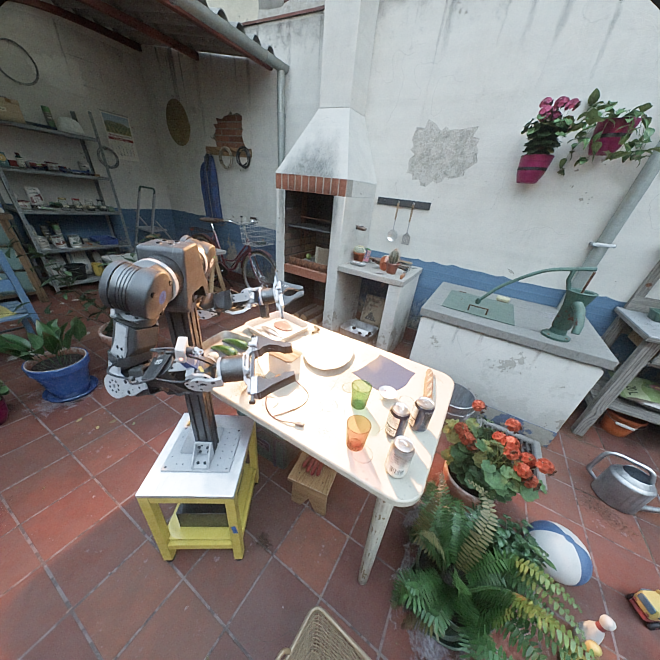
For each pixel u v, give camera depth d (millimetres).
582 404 2297
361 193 2335
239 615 1003
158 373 531
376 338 2682
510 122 1931
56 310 2836
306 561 1156
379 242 2740
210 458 978
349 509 1358
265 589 1068
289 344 603
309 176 2219
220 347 1184
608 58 1642
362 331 2940
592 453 1841
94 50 3122
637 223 1816
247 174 3262
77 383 1793
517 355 1715
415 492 731
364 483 744
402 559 1197
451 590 943
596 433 2012
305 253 2917
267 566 1129
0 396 1560
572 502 1520
